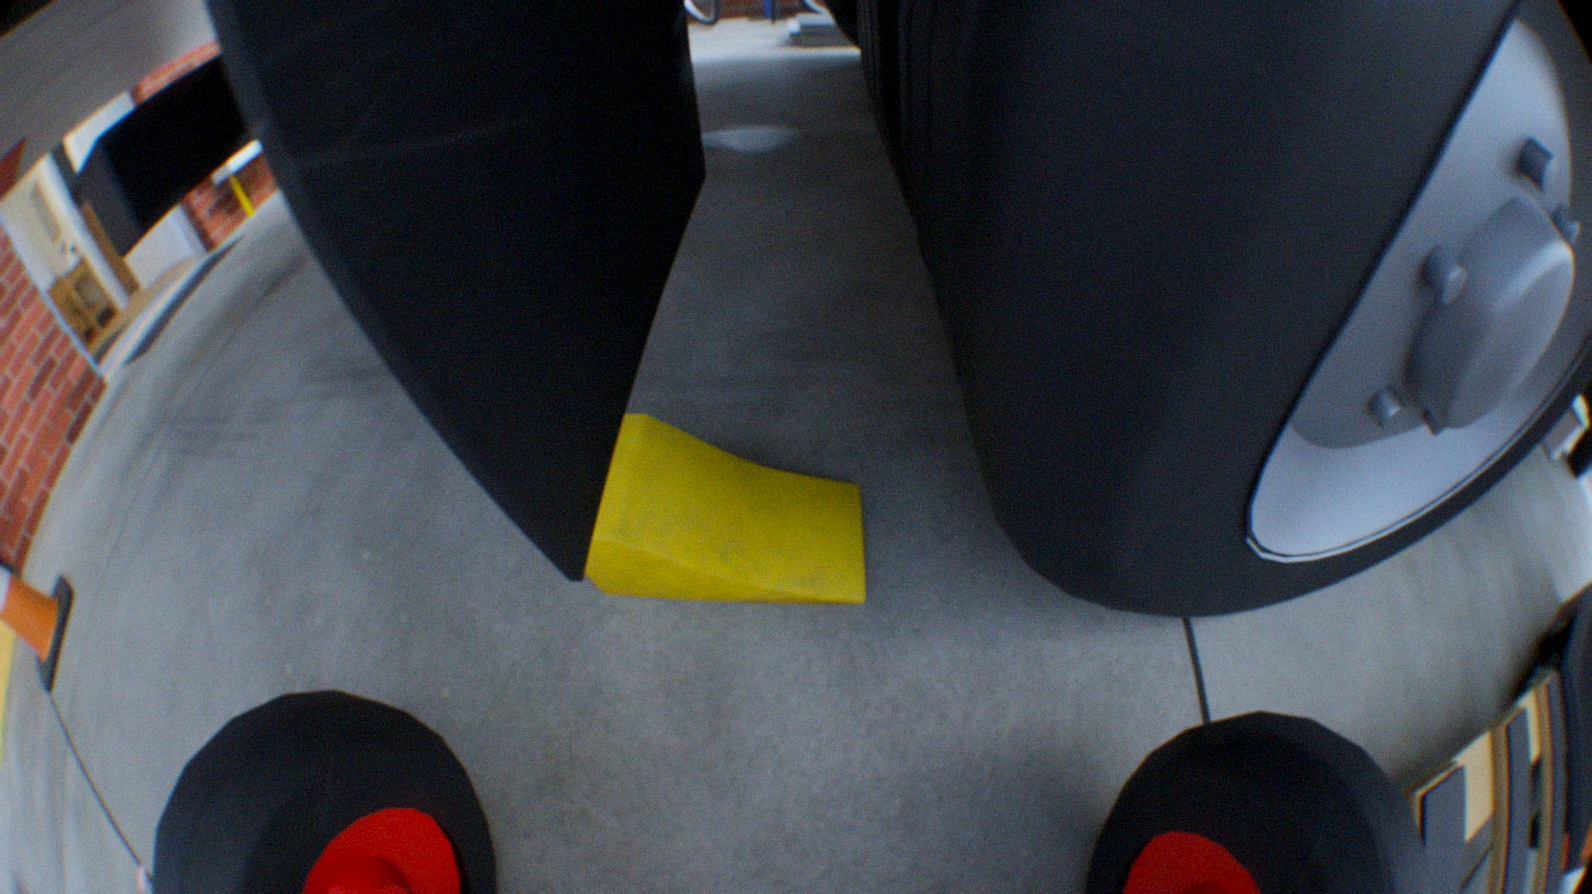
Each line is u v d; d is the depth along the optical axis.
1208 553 0.201
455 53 0.091
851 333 0.533
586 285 0.205
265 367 0.598
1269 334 0.088
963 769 0.289
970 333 0.134
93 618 0.276
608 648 0.347
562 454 0.191
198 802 0.067
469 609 0.362
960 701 0.317
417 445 0.467
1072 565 0.206
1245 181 0.058
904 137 0.189
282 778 0.106
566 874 0.248
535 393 0.168
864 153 0.840
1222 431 0.121
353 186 0.073
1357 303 0.077
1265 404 0.113
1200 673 0.305
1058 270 0.096
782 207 0.708
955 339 0.177
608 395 0.238
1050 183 0.082
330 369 0.565
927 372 0.497
